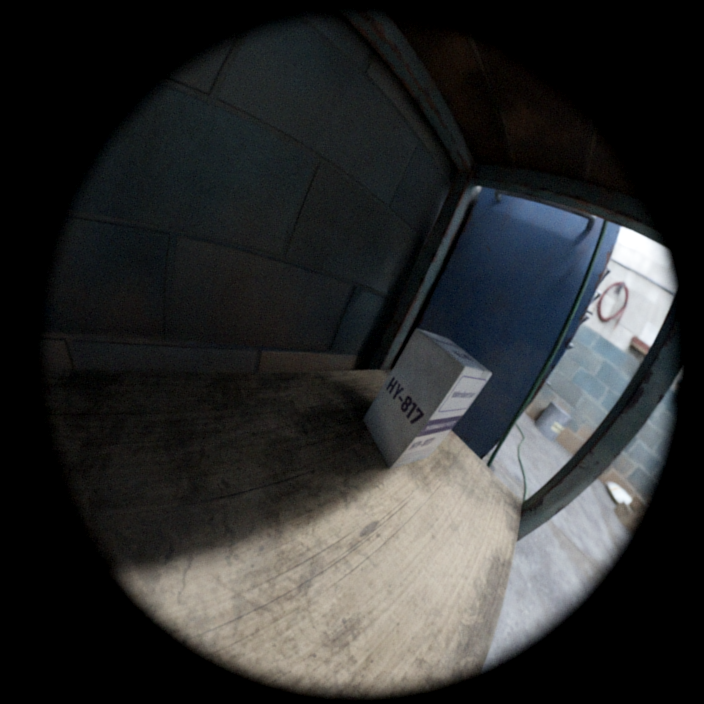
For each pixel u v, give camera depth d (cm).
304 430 29.0
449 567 17.0
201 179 19.6
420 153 36.4
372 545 17.7
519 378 44.3
